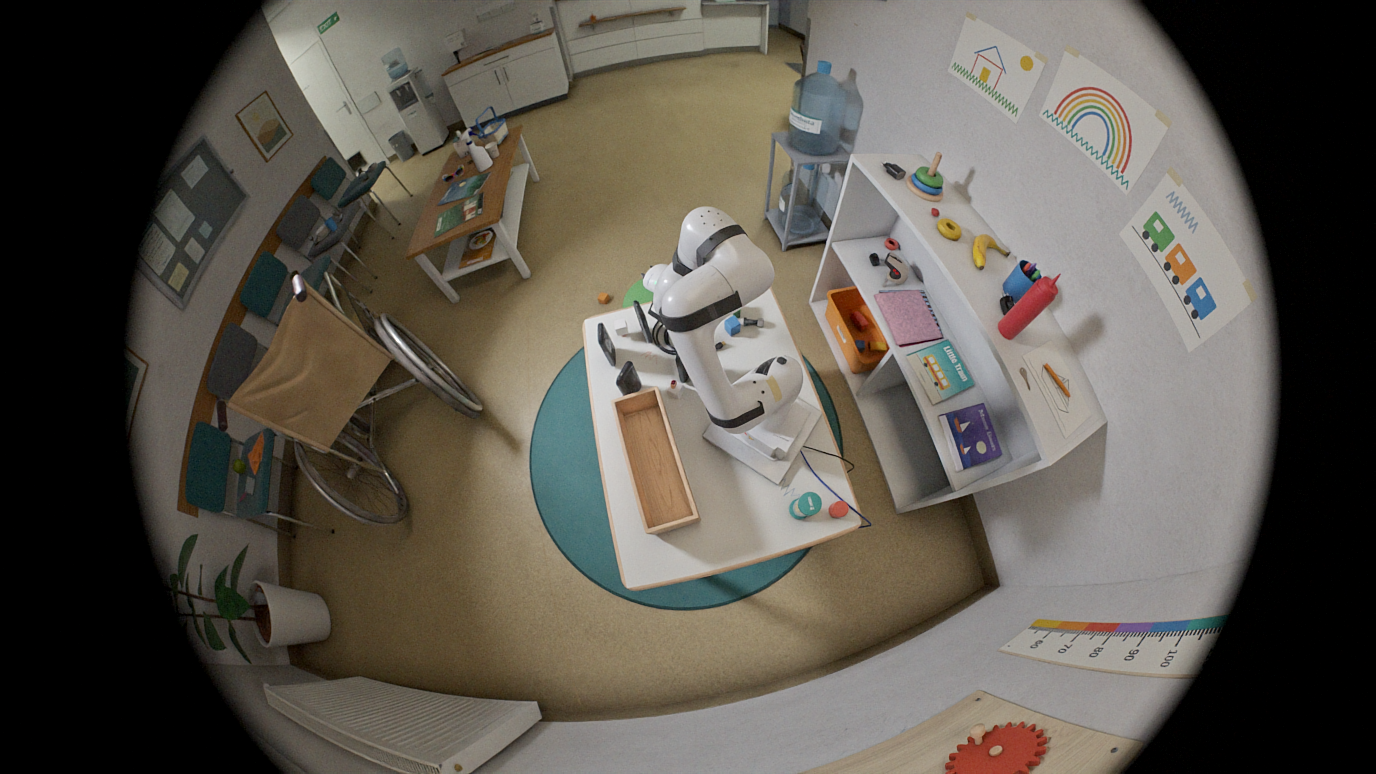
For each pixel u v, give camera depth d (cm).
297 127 125.4
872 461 130.8
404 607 107.2
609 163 226.1
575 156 235.5
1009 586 89.7
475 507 128.6
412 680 91.5
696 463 82.7
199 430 61.8
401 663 94.6
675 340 49.6
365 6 123.8
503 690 95.0
